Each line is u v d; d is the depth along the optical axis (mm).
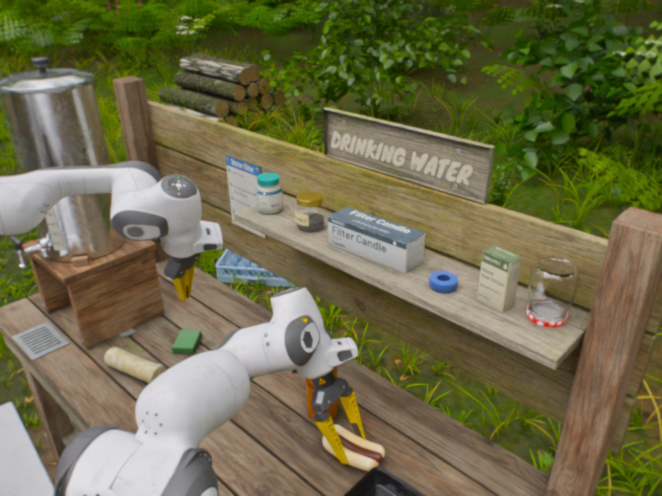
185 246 1217
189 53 9904
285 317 1064
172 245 1212
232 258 3530
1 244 3816
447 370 2688
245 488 1161
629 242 816
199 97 6091
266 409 1359
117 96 1752
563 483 1059
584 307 998
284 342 1024
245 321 1679
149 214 1130
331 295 1470
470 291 1044
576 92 3981
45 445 2308
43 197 1106
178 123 1695
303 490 1155
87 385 1440
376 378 1452
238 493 1151
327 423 1160
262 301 3226
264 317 1696
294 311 1083
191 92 6270
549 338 917
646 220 819
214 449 1252
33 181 1099
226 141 1554
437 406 2480
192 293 1817
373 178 1220
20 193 1067
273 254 1589
